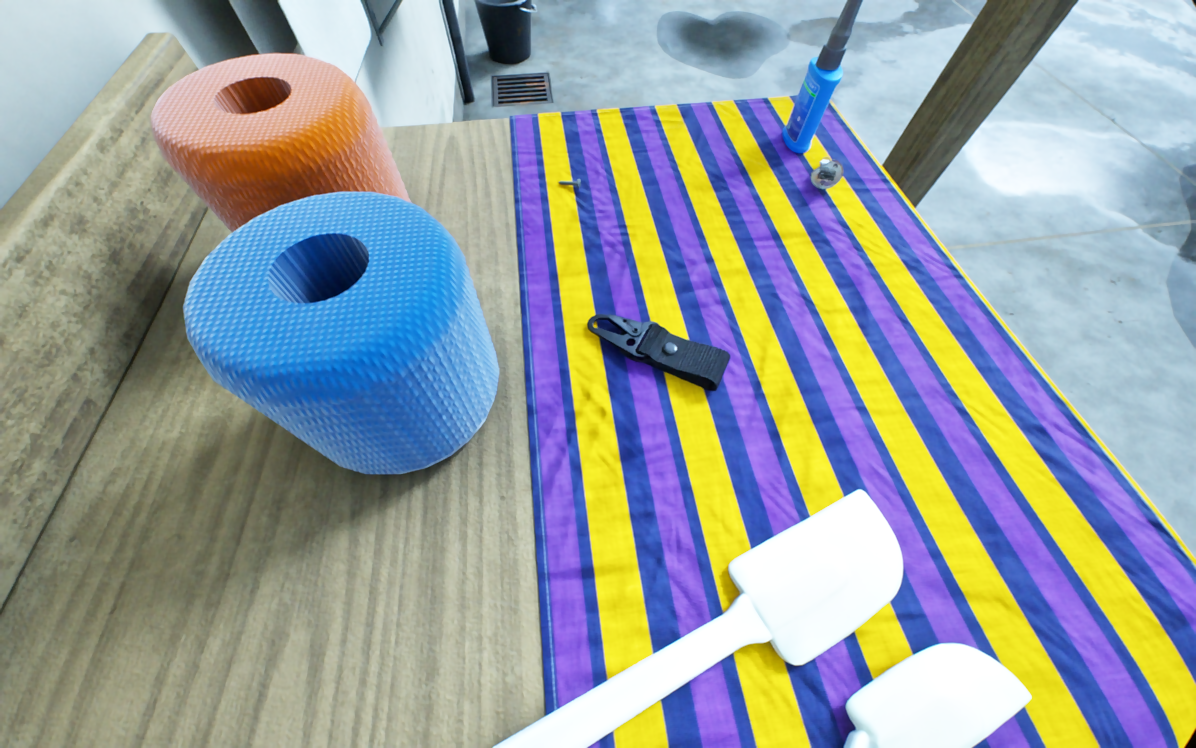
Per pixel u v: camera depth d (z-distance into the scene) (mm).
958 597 217
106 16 348
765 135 422
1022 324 1399
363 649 207
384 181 285
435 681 200
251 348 161
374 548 230
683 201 372
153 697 199
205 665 205
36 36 297
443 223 360
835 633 203
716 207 368
